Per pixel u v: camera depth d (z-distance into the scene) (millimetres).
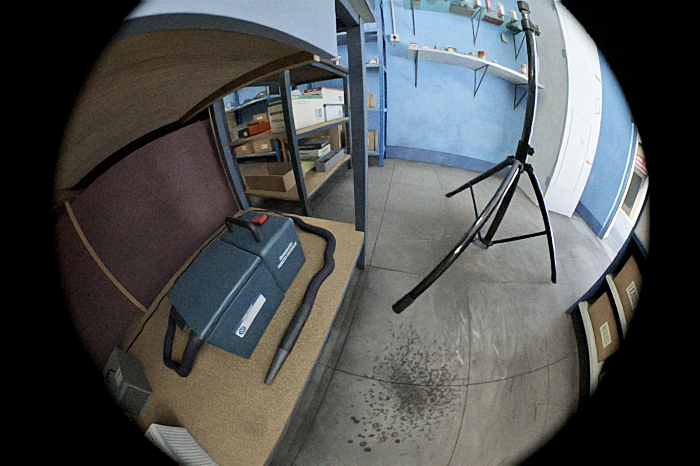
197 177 478
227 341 178
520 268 526
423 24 794
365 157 386
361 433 188
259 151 1872
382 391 291
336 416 234
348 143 1374
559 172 648
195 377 147
